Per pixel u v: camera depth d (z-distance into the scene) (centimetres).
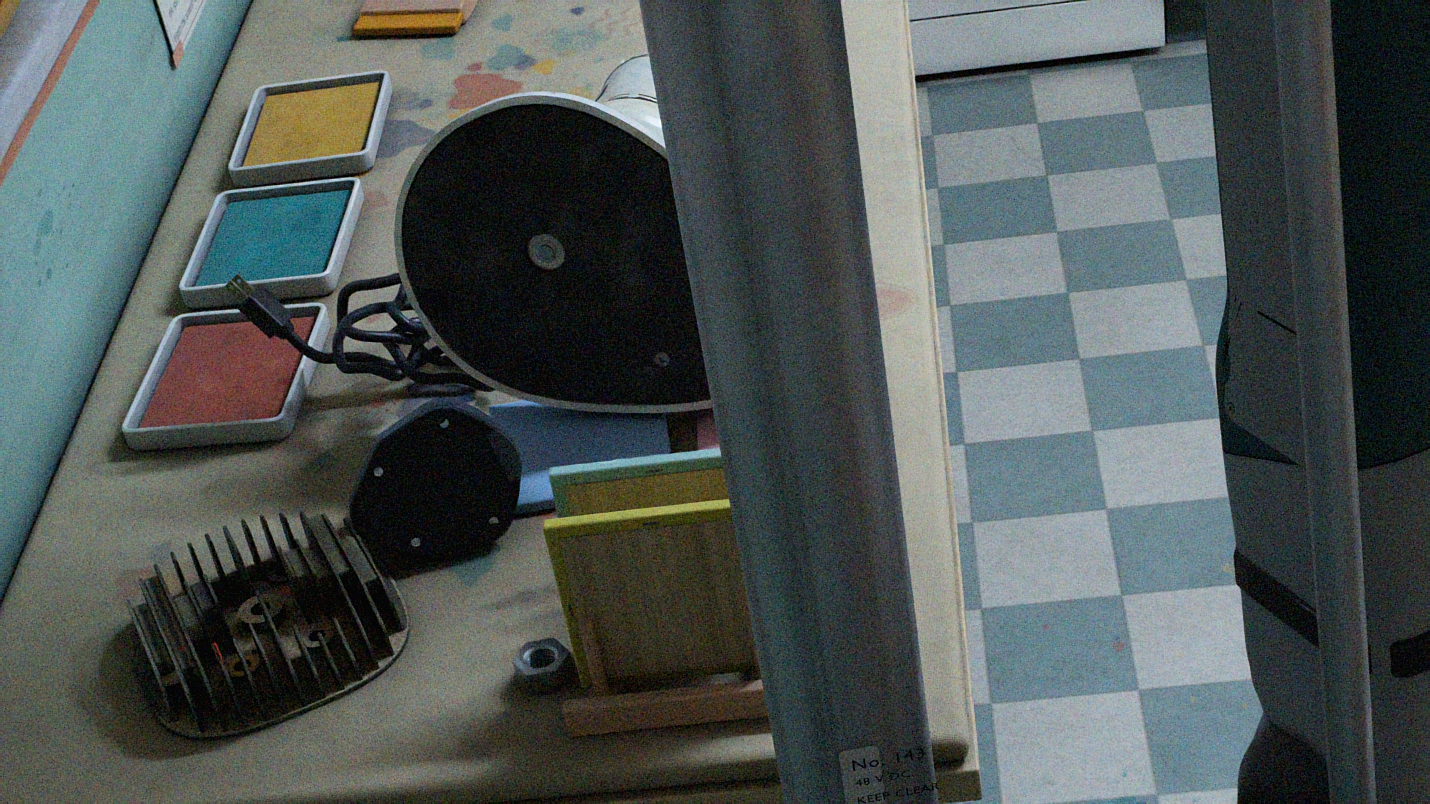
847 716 71.7
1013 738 252.0
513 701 134.3
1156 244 326.3
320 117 194.2
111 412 165.0
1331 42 61.7
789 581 68.5
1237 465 82.3
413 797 129.9
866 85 188.1
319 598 140.8
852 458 65.9
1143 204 335.2
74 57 173.9
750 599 70.8
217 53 209.3
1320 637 72.1
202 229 180.5
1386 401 74.2
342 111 194.5
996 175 347.5
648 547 125.4
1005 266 327.3
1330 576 70.3
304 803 130.5
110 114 180.3
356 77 198.4
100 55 179.4
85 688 140.7
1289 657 84.6
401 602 142.4
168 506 154.7
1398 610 78.2
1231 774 243.3
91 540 152.9
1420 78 69.2
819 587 68.4
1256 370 78.7
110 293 176.5
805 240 61.1
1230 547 272.2
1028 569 274.2
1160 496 281.6
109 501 156.2
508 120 145.3
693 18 57.2
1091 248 327.8
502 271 150.1
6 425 154.7
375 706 135.6
